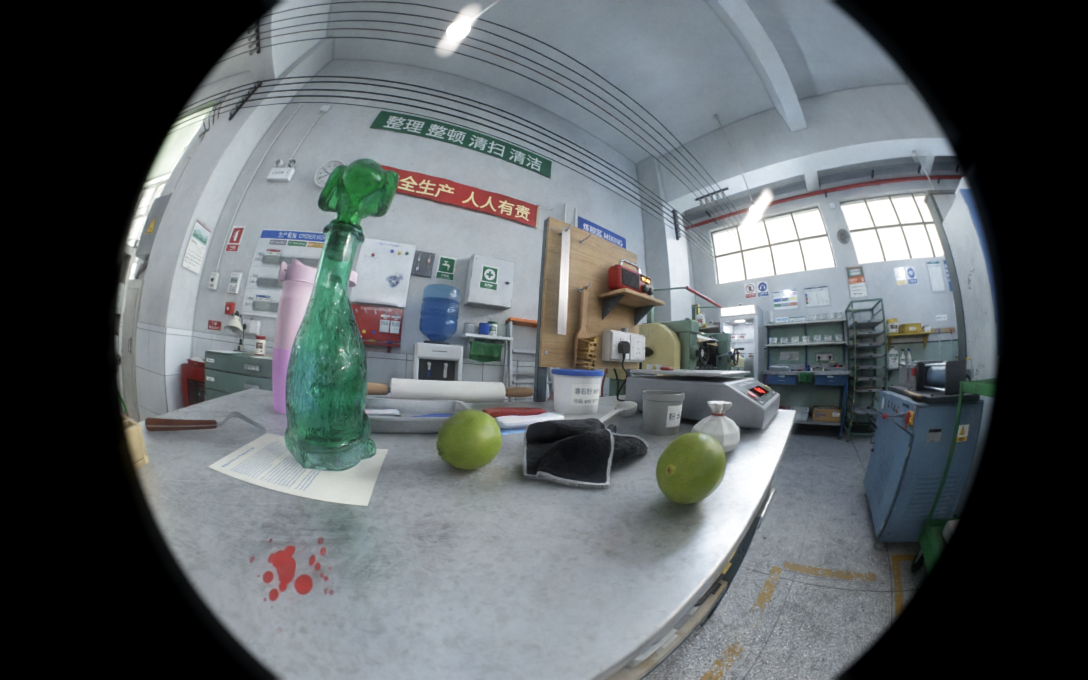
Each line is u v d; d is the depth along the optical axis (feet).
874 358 4.831
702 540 0.368
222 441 0.266
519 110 7.232
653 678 0.631
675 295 9.830
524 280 7.268
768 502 0.848
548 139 7.977
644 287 2.663
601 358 2.649
